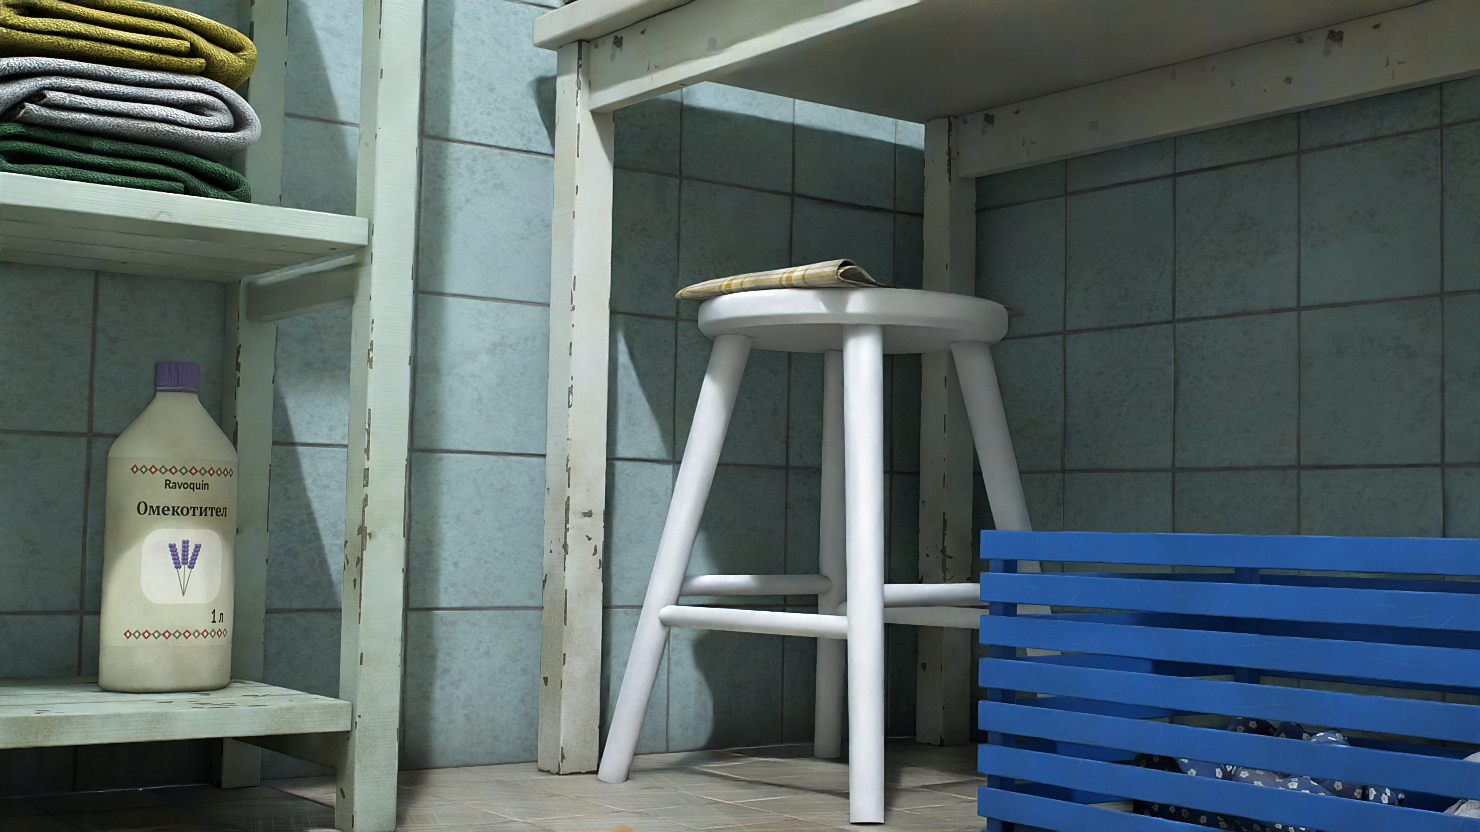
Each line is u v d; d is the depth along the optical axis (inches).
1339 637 58.88
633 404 74.66
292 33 66.43
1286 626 60.56
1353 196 66.96
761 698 77.95
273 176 64.24
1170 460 73.22
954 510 79.96
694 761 72.54
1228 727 57.41
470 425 70.14
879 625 59.59
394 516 54.79
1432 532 63.58
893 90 76.61
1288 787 51.03
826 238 81.15
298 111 66.45
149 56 53.85
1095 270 77.06
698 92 77.27
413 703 68.22
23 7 52.48
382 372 54.75
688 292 65.97
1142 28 66.44
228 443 57.39
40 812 56.58
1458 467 62.94
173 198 51.38
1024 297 80.38
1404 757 42.94
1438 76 61.75
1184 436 72.71
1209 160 72.46
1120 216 76.10
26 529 60.13
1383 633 57.58
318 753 56.56
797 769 70.76
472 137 70.70
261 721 52.29
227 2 65.01
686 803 61.42
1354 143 67.14
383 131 55.09
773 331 65.39
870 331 62.53
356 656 54.06
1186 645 48.36
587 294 69.10
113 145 53.27
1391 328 65.36
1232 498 70.64
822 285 62.22
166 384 56.52
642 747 74.23
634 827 56.29
